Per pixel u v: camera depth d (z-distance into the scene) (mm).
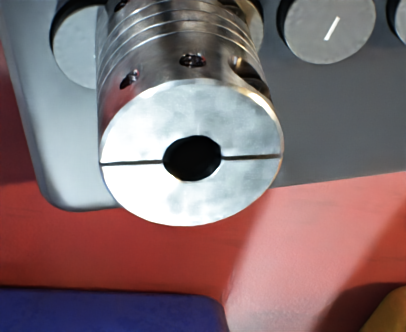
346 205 188
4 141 160
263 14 129
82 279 194
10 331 177
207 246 192
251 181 106
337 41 130
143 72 98
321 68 137
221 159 103
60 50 124
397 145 151
